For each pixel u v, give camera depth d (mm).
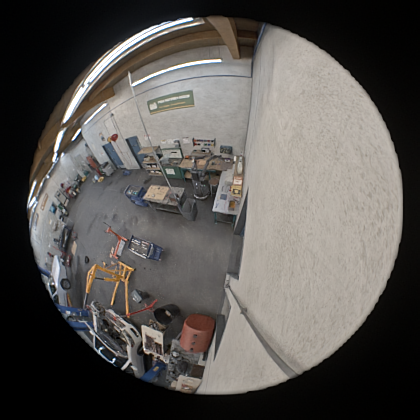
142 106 2572
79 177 6316
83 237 3370
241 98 2248
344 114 70
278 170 531
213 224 3824
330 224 160
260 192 898
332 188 162
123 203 4436
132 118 2964
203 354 1016
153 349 925
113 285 2480
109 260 2997
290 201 377
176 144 3946
